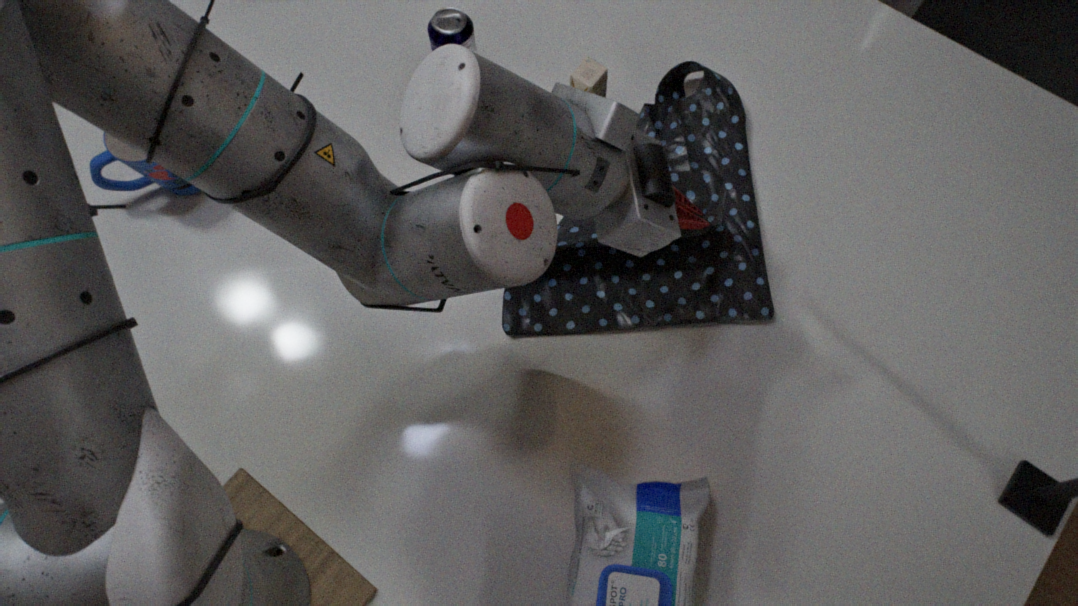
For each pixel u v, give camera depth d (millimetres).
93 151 1035
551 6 1138
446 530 851
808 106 1072
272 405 904
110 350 447
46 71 498
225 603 483
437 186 621
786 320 950
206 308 950
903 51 1110
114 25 497
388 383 915
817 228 999
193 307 951
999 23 2141
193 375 918
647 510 795
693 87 1084
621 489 832
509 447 887
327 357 927
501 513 859
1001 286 969
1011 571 840
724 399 911
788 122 1062
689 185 891
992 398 914
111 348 448
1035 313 956
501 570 836
